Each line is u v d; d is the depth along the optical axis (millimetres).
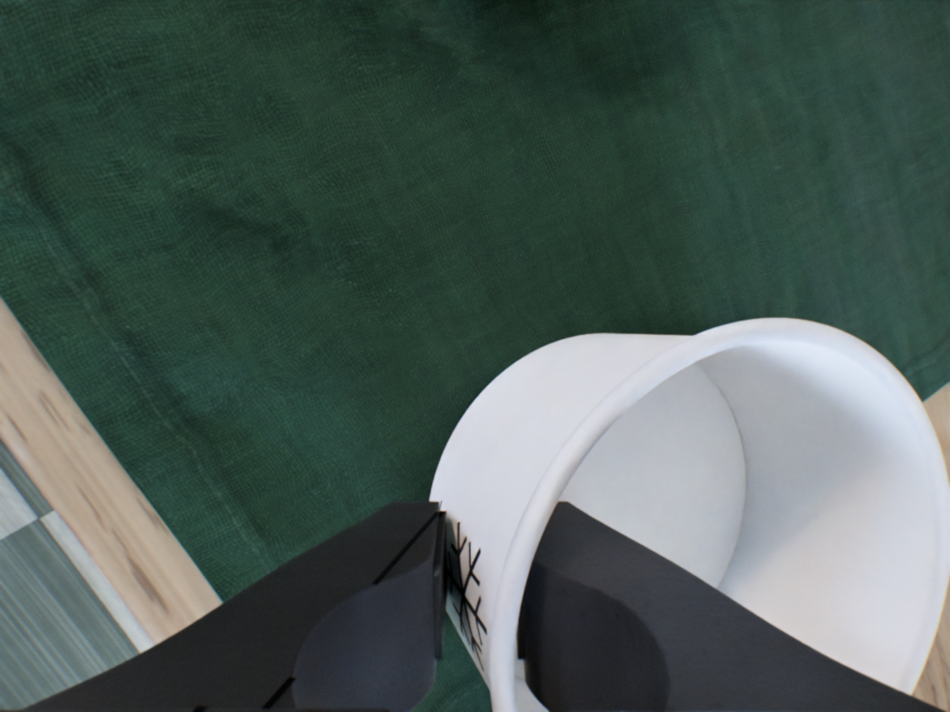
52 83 105
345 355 127
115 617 921
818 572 144
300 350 124
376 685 96
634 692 87
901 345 181
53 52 105
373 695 96
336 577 95
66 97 106
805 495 147
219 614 86
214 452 121
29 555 873
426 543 105
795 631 144
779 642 80
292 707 69
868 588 135
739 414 154
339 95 121
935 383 188
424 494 137
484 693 148
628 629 87
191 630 83
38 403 111
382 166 125
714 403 153
